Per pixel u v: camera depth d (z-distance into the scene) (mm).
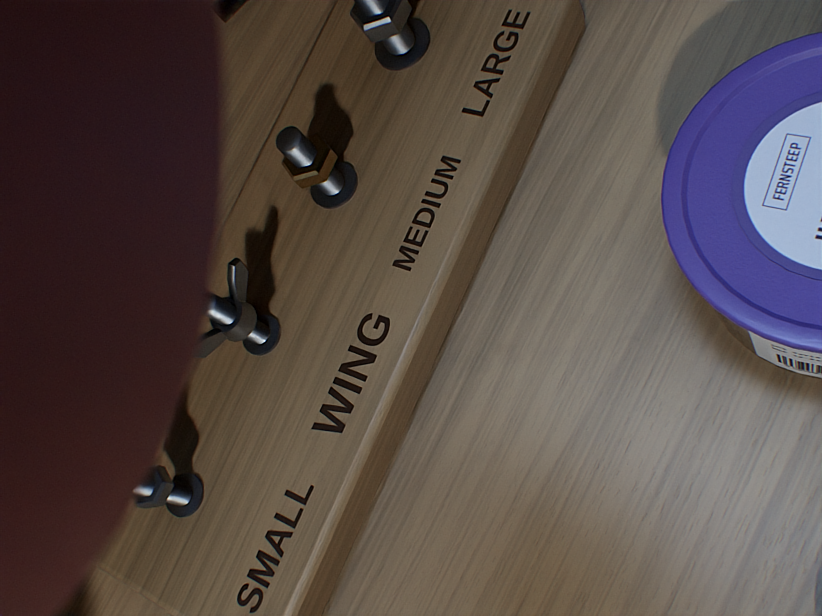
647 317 295
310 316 317
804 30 308
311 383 308
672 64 323
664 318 293
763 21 314
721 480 270
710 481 271
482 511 294
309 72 356
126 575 310
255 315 305
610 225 311
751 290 234
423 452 309
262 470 303
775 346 245
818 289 228
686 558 266
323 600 297
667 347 289
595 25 341
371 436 293
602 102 328
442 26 338
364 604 299
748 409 273
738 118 251
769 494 263
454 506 299
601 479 283
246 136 390
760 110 250
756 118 249
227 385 321
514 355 308
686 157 252
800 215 235
